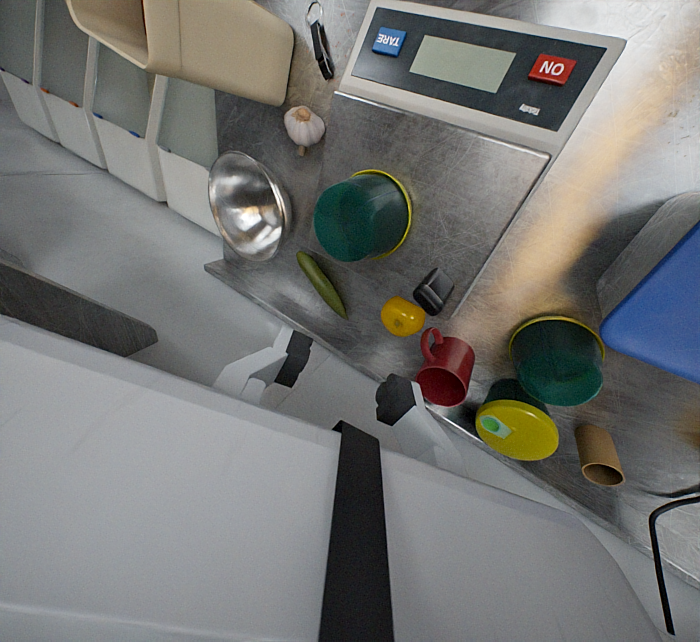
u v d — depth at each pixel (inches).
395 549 2.22
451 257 12.99
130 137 32.30
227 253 27.53
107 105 34.87
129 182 36.90
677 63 9.36
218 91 19.47
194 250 30.30
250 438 2.31
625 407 14.98
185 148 32.91
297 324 23.11
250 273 27.04
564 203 12.50
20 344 2.00
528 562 2.76
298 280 23.92
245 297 26.06
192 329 21.28
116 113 35.97
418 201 12.63
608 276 12.85
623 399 14.85
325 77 15.12
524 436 15.00
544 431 14.38
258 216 22.67
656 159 10.53
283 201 17.83
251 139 19.84
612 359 14.28
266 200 21.67
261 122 18.78
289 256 23.18
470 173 11.10
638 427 15.09
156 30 10.53
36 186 32.53
